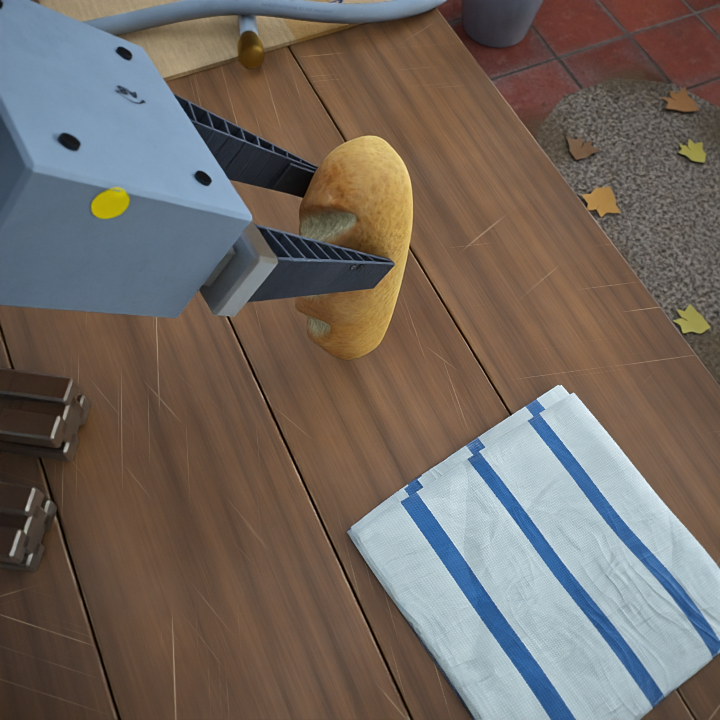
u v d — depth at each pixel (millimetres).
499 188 576
